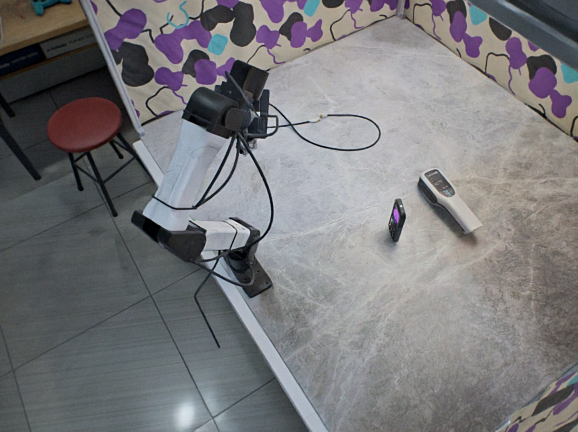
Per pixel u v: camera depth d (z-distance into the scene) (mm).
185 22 1330
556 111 1424
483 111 1486
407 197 1303
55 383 1815
